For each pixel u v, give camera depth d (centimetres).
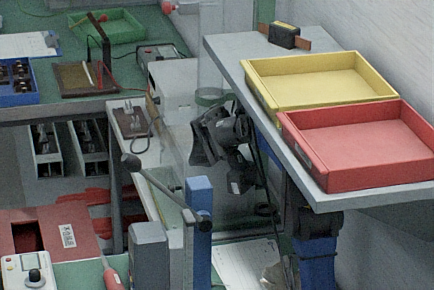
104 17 296.0
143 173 169.0
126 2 361.0
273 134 163.9
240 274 215.5
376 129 165.0
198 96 228.6
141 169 168.7
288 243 226.7
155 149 265.6
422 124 160.5
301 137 154.4
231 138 196.2
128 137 269.8
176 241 181.4
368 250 195.6
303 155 154.7
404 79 171.5
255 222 231.5
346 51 184.7
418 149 159.0
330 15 202.0
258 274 215.6
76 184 360.9
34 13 353.9
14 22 346.0
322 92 177.5
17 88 291.4
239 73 185.4
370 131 164.3
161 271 180.9
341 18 196.4
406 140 161.6
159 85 267.3
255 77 174.0
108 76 303.4
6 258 208.8
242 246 225.0
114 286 206.2
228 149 201.1
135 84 301.9
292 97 175.5
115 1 359.8
